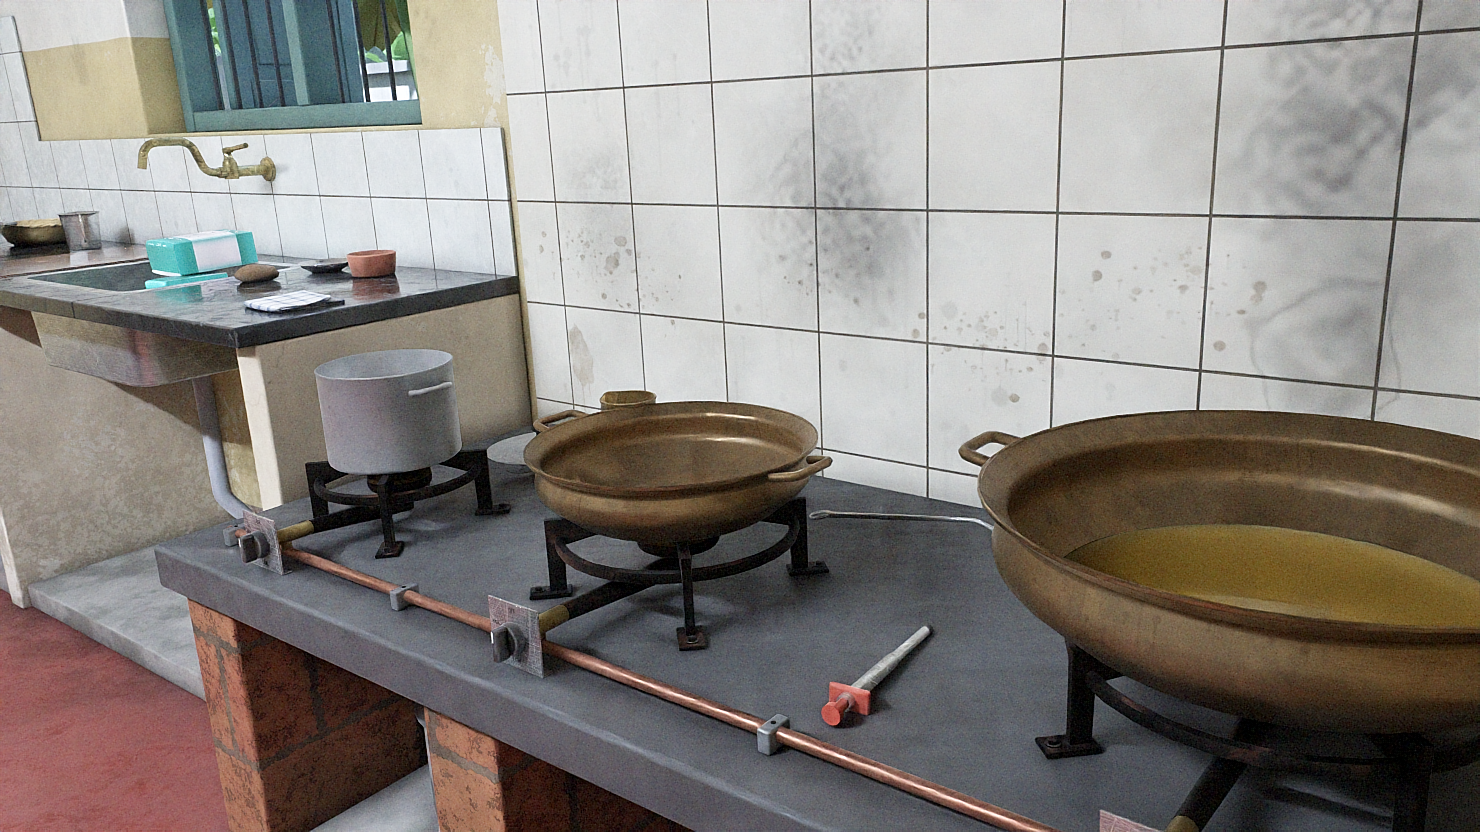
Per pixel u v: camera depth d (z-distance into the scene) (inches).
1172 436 50.87
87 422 116.04
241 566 64.34
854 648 51.27
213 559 65.59
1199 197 55.89
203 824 77.30
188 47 121.23
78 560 117.13
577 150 81.60
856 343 70.52
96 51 123.58
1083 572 35.38
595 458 62.35
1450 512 46.35
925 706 46.15
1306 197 52.98
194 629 70.23
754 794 40.88
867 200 67.58
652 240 79.15
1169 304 58.00
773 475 51.33
